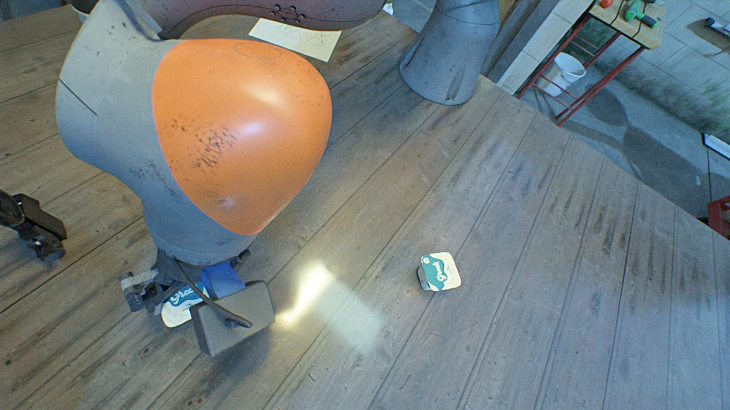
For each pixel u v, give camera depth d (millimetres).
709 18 2236
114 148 163
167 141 156
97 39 157
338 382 425
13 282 392
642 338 583
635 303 621
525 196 697
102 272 422
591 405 495
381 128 693
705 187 2279
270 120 160
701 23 2308
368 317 479
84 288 408
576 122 2292
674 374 561
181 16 200
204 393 384
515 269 591
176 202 178
